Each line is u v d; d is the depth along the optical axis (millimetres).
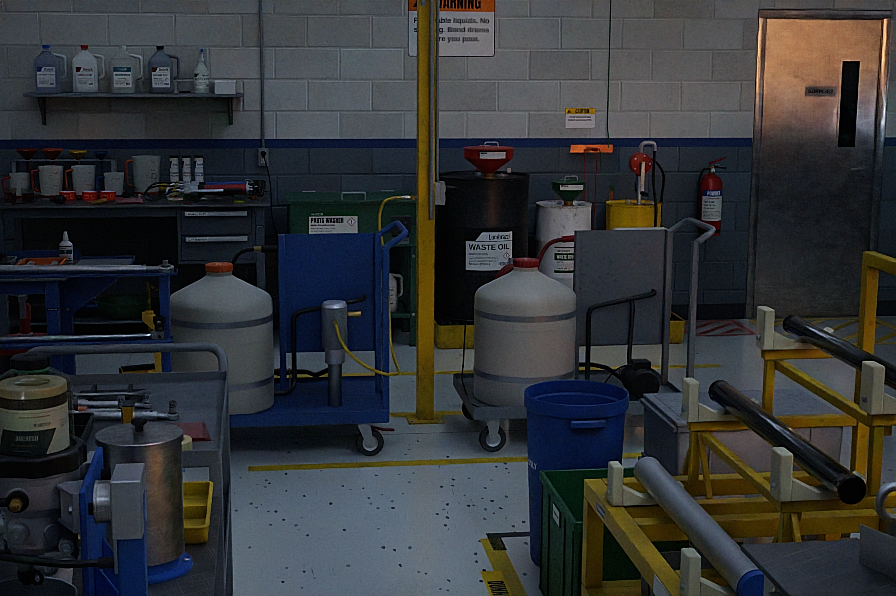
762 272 9386
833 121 9266
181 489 2695
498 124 8941
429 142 6532
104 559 2063
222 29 8597
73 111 8564
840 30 9161
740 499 3781
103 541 2408
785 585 2393
